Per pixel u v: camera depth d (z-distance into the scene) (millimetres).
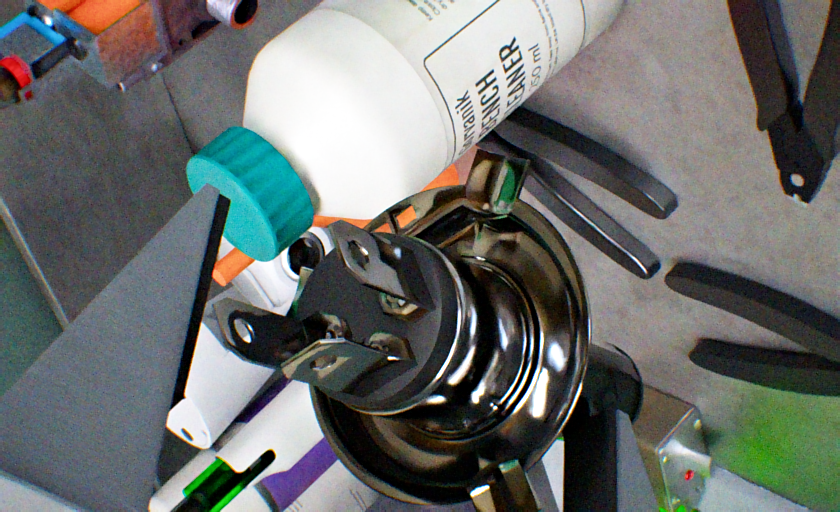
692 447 577
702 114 449
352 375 150
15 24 573
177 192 787
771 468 560
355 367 149
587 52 472
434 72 382
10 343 759
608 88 477
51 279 739
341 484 831
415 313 156
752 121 434
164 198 781
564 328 170
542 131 509
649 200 487
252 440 577
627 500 184
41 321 771
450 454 174
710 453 588
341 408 182
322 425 180
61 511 124
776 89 403
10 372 766
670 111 460
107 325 144
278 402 590
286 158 375
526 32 402
